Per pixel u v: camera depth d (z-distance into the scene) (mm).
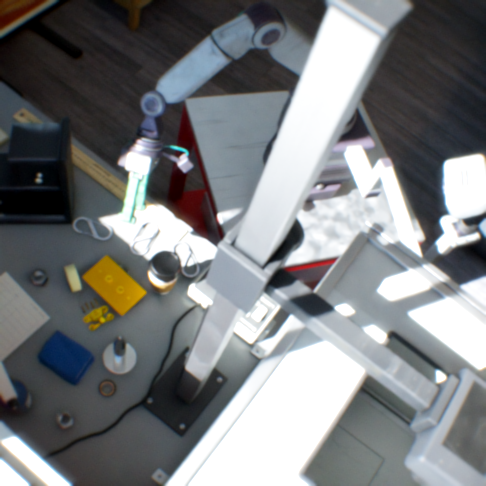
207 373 930
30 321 1115
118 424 1066
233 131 1580
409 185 2546
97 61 2521
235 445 651
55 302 1151
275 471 645
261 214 511
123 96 2454
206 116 1586
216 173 1503
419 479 570
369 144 1370
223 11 2844
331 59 347
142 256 1239
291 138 420
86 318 1147
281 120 1483
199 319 1199
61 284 1172
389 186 1207
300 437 670
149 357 1140
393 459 1122
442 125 2780
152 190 2262
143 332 1161
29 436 1019
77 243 1222
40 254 1192
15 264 1170
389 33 310
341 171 1441
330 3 315
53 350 1084
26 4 2161
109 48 2573
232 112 1611
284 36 1015
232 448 648
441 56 3048
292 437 668
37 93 2374
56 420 1044
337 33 331
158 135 1074
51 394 1065
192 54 1003
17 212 1204
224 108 1613
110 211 1274
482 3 3435
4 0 2151
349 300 769
